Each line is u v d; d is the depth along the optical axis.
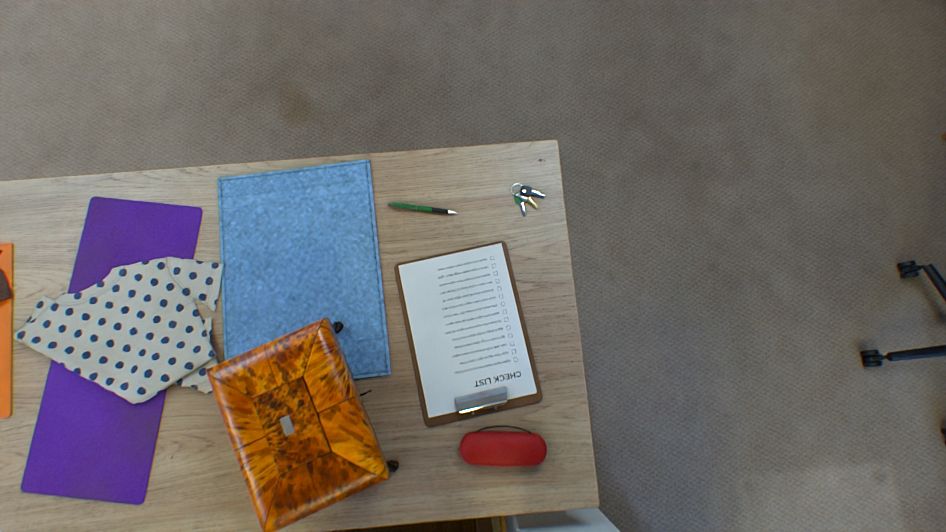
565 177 1.896
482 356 1.035
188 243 1.076
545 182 1.104
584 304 1.815
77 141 1.916
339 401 0.890
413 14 2.011
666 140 1.922
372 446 0.890
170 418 1.017
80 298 1.054
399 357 1.039
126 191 1.098
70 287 1.059
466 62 1.976
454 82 1.961
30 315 1.051
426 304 1.053
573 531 0.995
